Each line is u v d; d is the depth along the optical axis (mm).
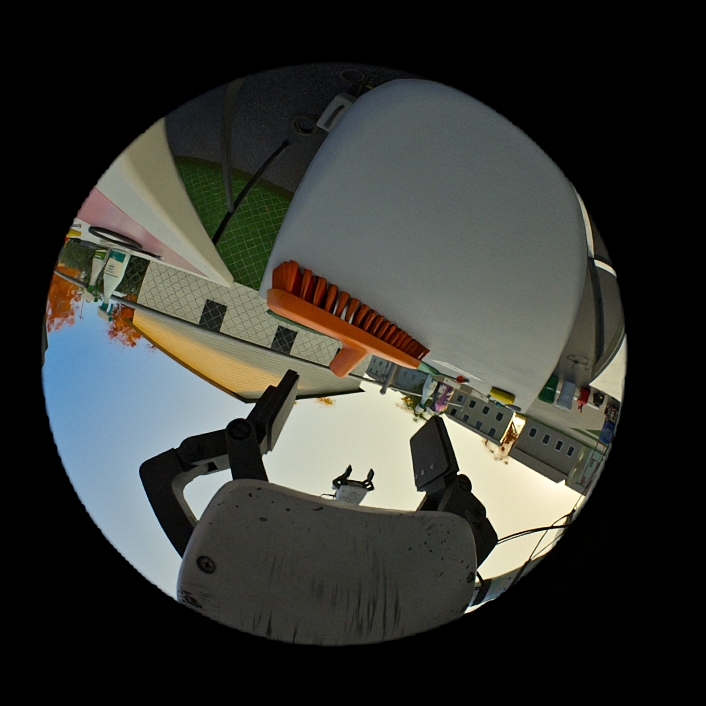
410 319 161
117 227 84
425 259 64
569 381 1051
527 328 62
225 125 107
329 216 60
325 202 52
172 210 87
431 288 86
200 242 181
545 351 65
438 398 1067
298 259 120
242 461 50
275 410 72
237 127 299
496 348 115
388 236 60
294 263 126
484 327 94
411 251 63
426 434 95
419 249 60
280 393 79
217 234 477
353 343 197
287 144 439
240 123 277
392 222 51
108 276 266
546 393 1369
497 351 119
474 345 139
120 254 273
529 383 143
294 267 130
